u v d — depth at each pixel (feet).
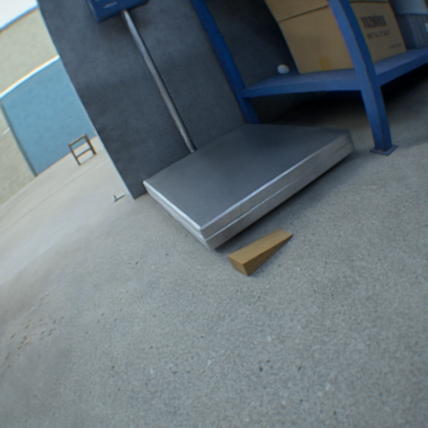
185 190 2.398
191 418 0.983
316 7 2.163
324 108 3.763
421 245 1.186
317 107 3.935
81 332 1.772
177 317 1.570
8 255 4.738
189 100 3.591
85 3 2.556
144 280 2.024
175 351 1.356
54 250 3.494
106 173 6.401
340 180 2.037
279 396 0.937
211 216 1.827
